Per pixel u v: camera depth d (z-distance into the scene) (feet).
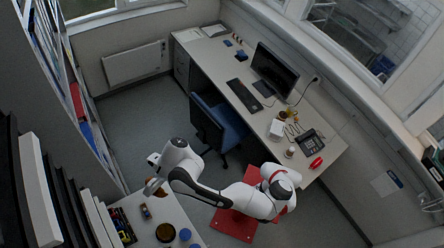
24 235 0.635
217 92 9.868
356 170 6.234
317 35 5.663
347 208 7.064
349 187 6.698
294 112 6.581
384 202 5.606
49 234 0.780
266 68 6.439
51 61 2.232
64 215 1.119
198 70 8.451
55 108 1.805
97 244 1.439
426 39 3.311
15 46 1.171
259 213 2.578
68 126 2.068
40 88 1.556
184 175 2.404
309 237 6.660
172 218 3.927
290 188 2.841
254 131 5.920
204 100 9.464
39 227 0.783
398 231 5.346
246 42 8.370
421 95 3.839
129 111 8.490
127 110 8.501
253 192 2.659
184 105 9.126
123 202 3.920
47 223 0.806
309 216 7.117
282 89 6.271
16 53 1.211
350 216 7.020
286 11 6.193
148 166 7.303
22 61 1.287
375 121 5.151
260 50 6.308
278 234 6.614
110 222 2.175
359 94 4.692
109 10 6.654
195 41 7.903
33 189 0.876
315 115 6.671
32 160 0.960
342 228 6.967
